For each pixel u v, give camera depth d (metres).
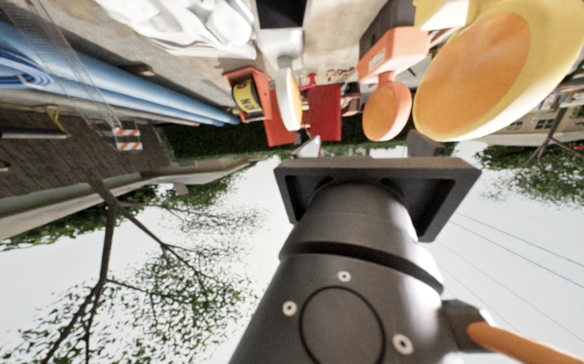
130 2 0.274
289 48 0.375
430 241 0.105
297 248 0.062
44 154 2.961
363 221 0.058
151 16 0.299
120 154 4.227
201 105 2.904
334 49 0.489
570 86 1.562
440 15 0.227
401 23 0.324
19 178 2.666
